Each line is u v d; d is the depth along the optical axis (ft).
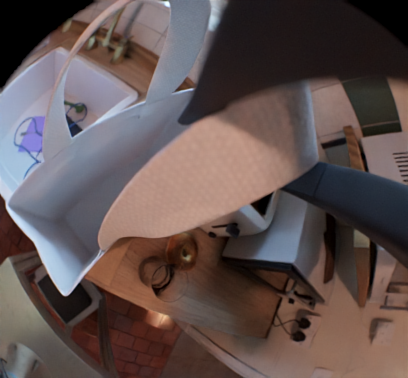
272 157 0.168
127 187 0.180
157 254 1.353
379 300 1.226
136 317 3.736
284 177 0.188
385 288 0.936
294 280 1.256
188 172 0.172
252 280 2.085
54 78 0.661
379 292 1.059
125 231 0.296
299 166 0.182
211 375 5.134
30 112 0.659
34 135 0.846
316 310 2.058
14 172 0.741
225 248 1.718
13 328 0.332
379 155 0.821
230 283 1.853
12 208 0.219
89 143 0.459
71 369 0.634
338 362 1.354
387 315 1.206
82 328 2.728
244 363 2.260
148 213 0.229
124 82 1.047
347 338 1.478
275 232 1.357
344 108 0.953
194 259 1.493
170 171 0.168
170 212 0.226
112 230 0.282
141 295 1.242
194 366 4.708
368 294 1.533
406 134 0.603
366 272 0.808
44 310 0.680
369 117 0.854
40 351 0.477
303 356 1.759
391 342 0.951
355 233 0.700
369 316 1.411
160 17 0.505
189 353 4.639
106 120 0.409
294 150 0.167
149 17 0.476
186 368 4.507
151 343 3.897
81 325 2.725
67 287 0.379
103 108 1.334
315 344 1.756
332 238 1.607
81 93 1.072
